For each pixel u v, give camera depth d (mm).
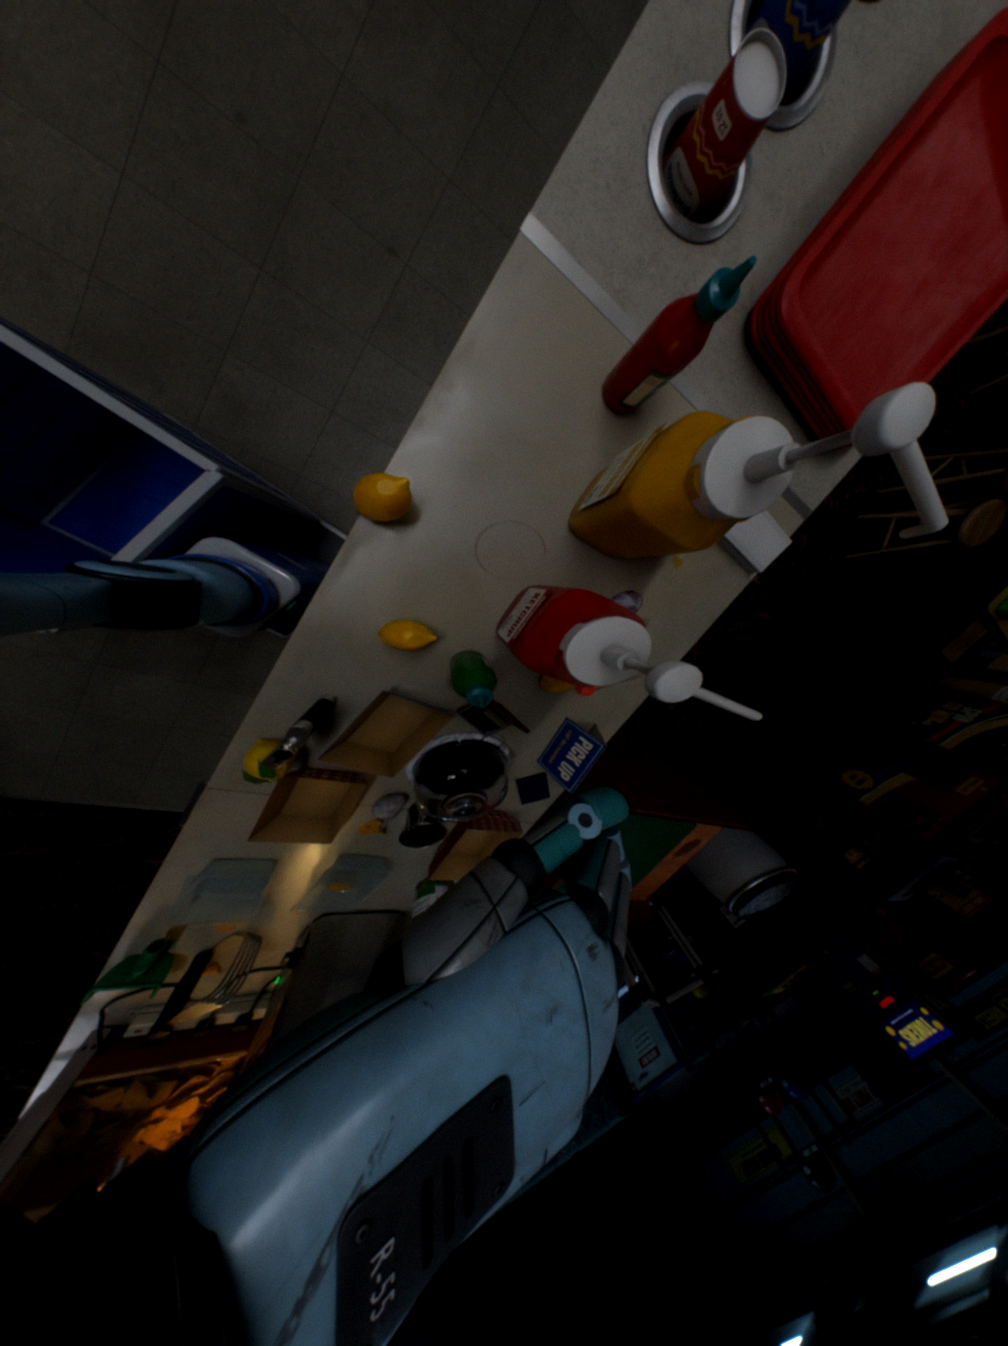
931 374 451
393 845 632
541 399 381
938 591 1683
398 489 330
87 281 809
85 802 1350
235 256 854
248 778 429
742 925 3031
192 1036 635
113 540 887
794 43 295
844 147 357
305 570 807
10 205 738
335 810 555
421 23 780
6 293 785
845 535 1866
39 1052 1894
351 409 1048
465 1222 70
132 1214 56
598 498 356
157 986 551
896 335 429
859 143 359
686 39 293
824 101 336
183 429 773
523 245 321
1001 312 1527
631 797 736
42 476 750
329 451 1078
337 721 487
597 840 161
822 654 2294
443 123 853
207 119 758
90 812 1376
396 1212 63
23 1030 1790
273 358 952
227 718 1363
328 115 800
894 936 2388
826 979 2611
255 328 917
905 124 329
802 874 3262
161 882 525
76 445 746
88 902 1558
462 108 851
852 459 536
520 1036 85
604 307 359
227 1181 60
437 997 87
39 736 1205
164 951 590
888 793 2530
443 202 912
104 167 749
